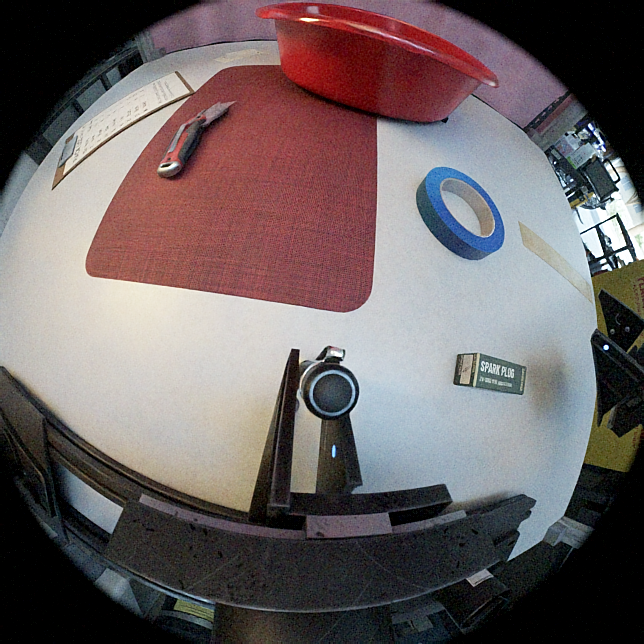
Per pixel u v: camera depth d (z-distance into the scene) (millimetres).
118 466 130
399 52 115
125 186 178
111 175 180
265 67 245
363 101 204
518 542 161
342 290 185
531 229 244
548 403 200
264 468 94
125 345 158
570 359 219
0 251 128
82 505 113
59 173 166
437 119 230
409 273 197
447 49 171
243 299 177
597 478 411
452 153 244
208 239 179
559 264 245
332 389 51
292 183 197
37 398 126
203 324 170
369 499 51
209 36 251
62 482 113
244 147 201
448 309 197
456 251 203
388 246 199
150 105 201
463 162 244
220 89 221
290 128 212
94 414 141
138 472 140
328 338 180
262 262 182
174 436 152
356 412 173
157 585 88
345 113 229
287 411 74
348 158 212
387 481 166
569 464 193
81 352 148
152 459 145
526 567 480
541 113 265
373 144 221
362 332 183
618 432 68
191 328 168
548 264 238
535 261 232
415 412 178
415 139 237
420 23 181
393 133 233
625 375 67
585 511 248
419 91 168
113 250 167
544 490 180
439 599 93
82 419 137
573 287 246
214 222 183
